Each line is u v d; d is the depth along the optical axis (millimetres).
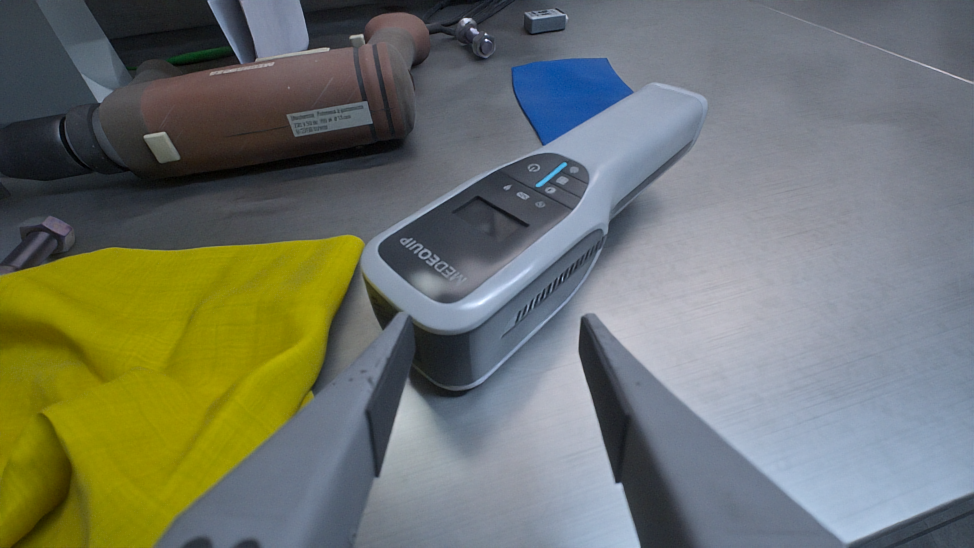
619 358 106
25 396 184
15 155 278
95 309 207
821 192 267
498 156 314
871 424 165
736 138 316
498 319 156
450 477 159
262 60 304
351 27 548
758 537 59
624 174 202
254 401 152
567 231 171
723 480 69
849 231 241
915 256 225
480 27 523
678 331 200
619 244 243
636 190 221
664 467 73
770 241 239
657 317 206
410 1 621
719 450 75
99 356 188
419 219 178
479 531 146
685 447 76
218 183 307
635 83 391
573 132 217
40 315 189
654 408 87
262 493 68
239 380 156
